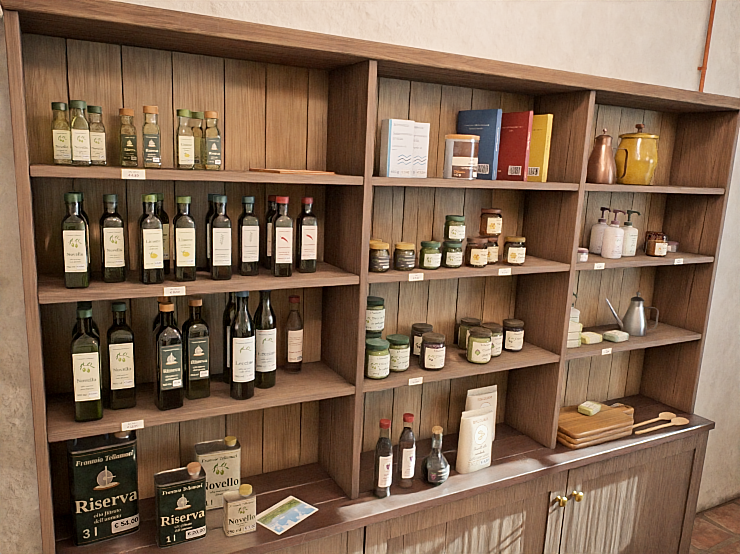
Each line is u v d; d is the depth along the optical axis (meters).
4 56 1.337
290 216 1.709
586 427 2.116
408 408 2.047
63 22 1.204
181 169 1.412
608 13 2.150
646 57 2.283
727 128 2.232
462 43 1.888
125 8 1.181
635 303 2.284
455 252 1.756
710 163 2.296
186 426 1.686
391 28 1.764
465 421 1.849
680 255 2.291
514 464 1.951
